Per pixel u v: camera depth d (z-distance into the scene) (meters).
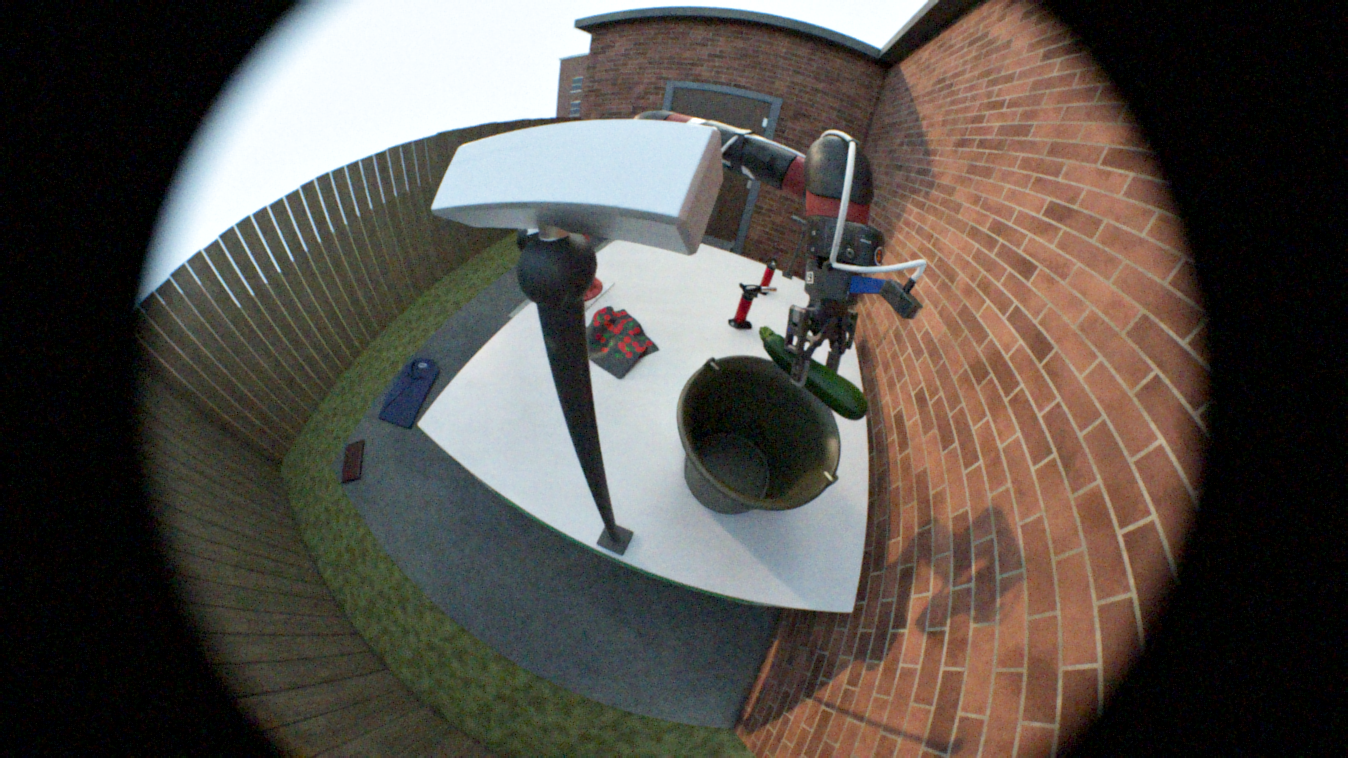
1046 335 0.208
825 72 1.032
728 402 0.643
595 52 1.313
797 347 0.311
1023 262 0.256
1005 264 0.330
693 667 0.830
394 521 0.927
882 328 1.159
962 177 0.433
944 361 0.643
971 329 0.509
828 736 0.246
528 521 1.188
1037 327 0.236
